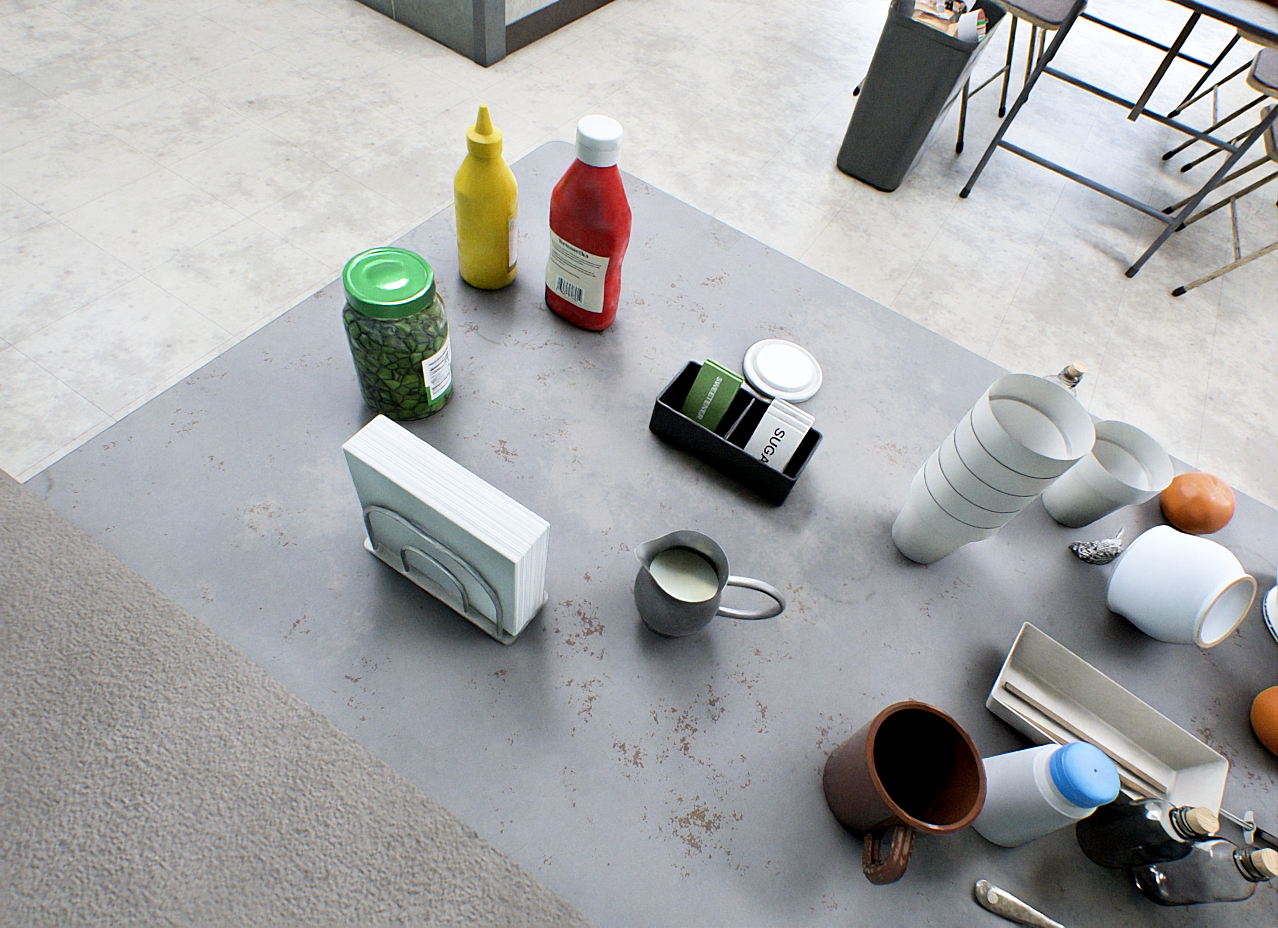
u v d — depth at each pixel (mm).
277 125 2052
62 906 128
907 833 435
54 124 1898
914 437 733
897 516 671
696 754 517
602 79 2500
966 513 555
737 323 788
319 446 612
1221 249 2536
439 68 2367
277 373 648
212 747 147
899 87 2121
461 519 450
